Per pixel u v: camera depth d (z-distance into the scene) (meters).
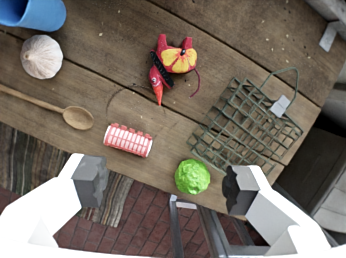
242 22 0.267
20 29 0.245
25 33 0.248
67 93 0.280
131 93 0.287
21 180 1.170
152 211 1.317
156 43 0.268
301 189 0.890
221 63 0.283
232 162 0.334
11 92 0.263
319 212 0.769
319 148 0.874
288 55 0.286
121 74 0.278
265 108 0.310
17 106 0.279
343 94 0.526
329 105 0.789
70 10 0.245
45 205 0.062
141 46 0.268
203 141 0.316
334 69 0.297
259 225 0.077
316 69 0.295
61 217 0.071
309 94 0.308
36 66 0.226
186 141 0.317
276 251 0.063
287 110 0.314
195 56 0.255
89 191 0.075
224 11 0.261
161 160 0.325
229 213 0.084
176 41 0.270
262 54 0.283
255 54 0.282
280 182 1.040
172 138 0.314
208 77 0.288
